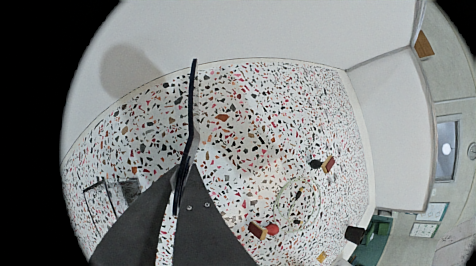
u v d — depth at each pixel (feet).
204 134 0.765
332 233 1.531
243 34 0.623
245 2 0.328
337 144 1.637
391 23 0.436
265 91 1.053
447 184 1.843
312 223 1.269
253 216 0.919
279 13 0.494
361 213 2.217
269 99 1.072
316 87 1.449
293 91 1.243
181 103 0.667
